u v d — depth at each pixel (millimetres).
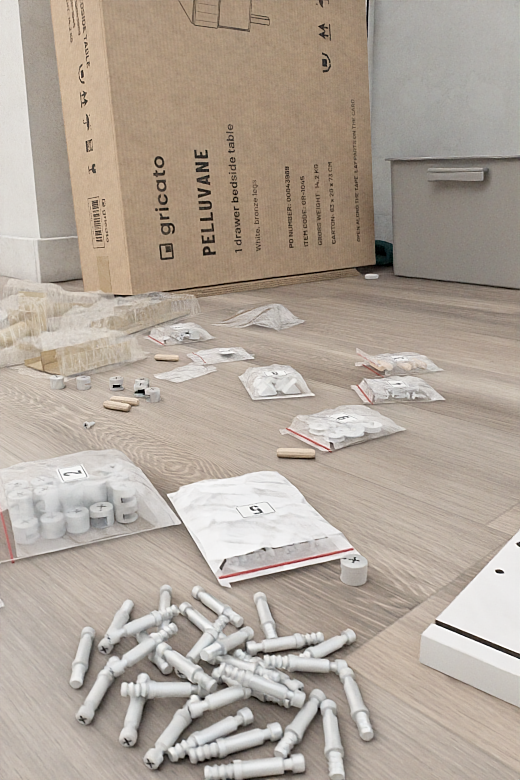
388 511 461
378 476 515
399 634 337
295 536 407
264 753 268
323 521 424
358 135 1494
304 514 432
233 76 1279
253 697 297
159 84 1189
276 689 284
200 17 1220
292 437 595
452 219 1389
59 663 320
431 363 797
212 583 382
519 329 992
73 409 675
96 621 350
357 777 256
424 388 686
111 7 1118
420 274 1476
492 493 484
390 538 427
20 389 743
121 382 733
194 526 433
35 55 1391
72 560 407
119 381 731
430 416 641
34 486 452
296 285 1417
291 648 326
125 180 1174
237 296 1297
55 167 1471
